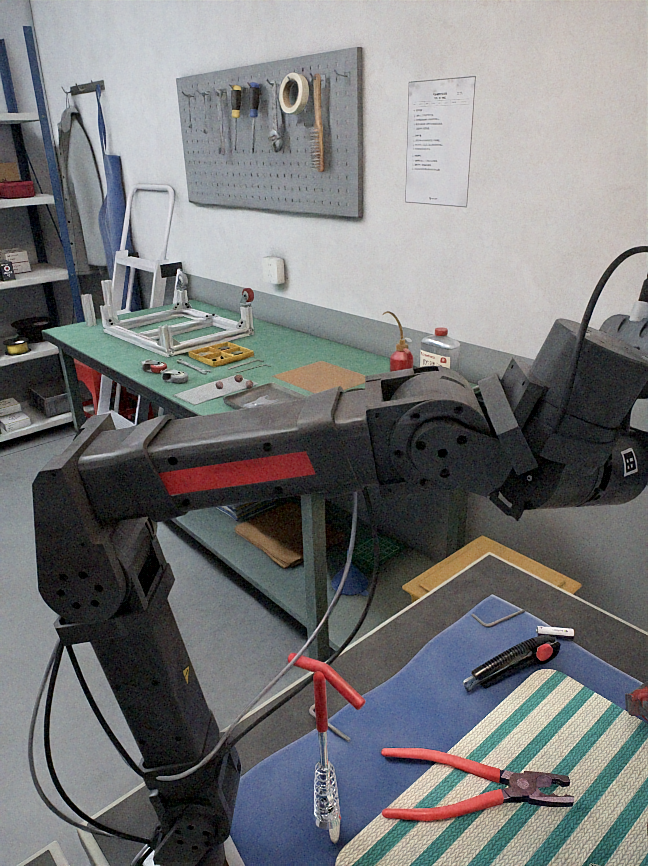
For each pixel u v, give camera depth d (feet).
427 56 5.286
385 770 2.330
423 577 5.427
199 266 9.028
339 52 5.890
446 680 2.709
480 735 2.437
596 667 2.743
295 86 6.451
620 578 5.381
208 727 1.768
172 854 1.778
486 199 5.276
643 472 1.414
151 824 2.168
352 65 5.822
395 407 1.213
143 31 8.341
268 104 6.836
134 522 1.507
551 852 2.025
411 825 2.123
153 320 8.231
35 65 9.713
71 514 1.297
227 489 1.315
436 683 2.695
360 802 2.219
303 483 1.300
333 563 6.860
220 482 1.313
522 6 4.575
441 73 5.236
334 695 2.658
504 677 2.685
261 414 1.349
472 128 5.176
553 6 4.414
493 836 2.080
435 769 2.311
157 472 1.306
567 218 4.804
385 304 6.509
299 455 1.277
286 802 2.227
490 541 5.874
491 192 5.221
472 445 1.202
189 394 5.856
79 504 1.301
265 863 2.036
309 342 7.258
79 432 1.447
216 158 7.840
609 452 1.241
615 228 4.558
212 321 8.081
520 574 3.349
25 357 10.964
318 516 4.863
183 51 7.811
